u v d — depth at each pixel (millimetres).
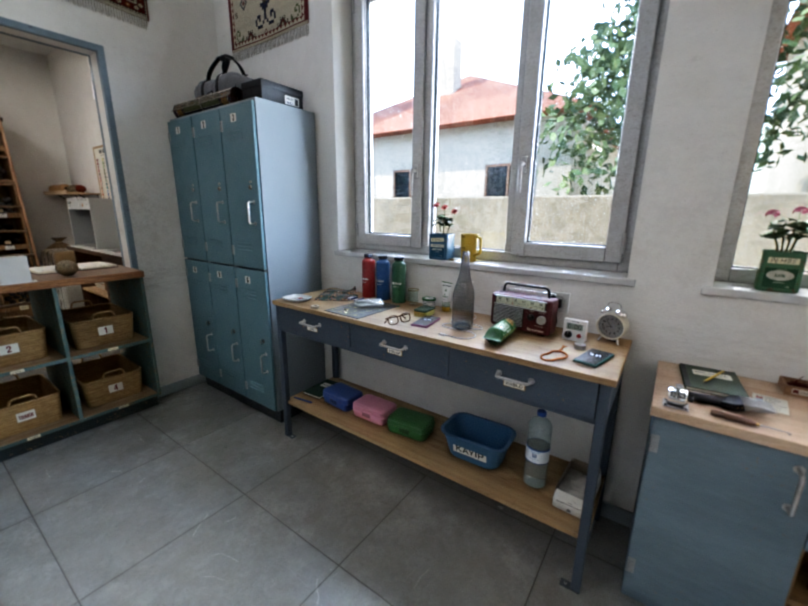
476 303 1784
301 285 2248
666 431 1067
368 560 1399
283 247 2105
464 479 1510
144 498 1686
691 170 1236
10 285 1802
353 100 2157
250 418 2337
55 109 4586
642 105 1377
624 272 1532
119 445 2059
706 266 1260
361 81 2074
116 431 2187
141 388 2449
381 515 1606
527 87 1590
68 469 1866
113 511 1612
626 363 1457
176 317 2603
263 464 1918
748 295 1203
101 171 4120
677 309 1330
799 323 1156
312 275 2306
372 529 1535
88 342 2173
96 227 3283
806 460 905
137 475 1830
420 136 1927
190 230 2419
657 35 1332
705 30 1155
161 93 2334
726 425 968
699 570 1084
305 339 2337
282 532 1516
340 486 1772
